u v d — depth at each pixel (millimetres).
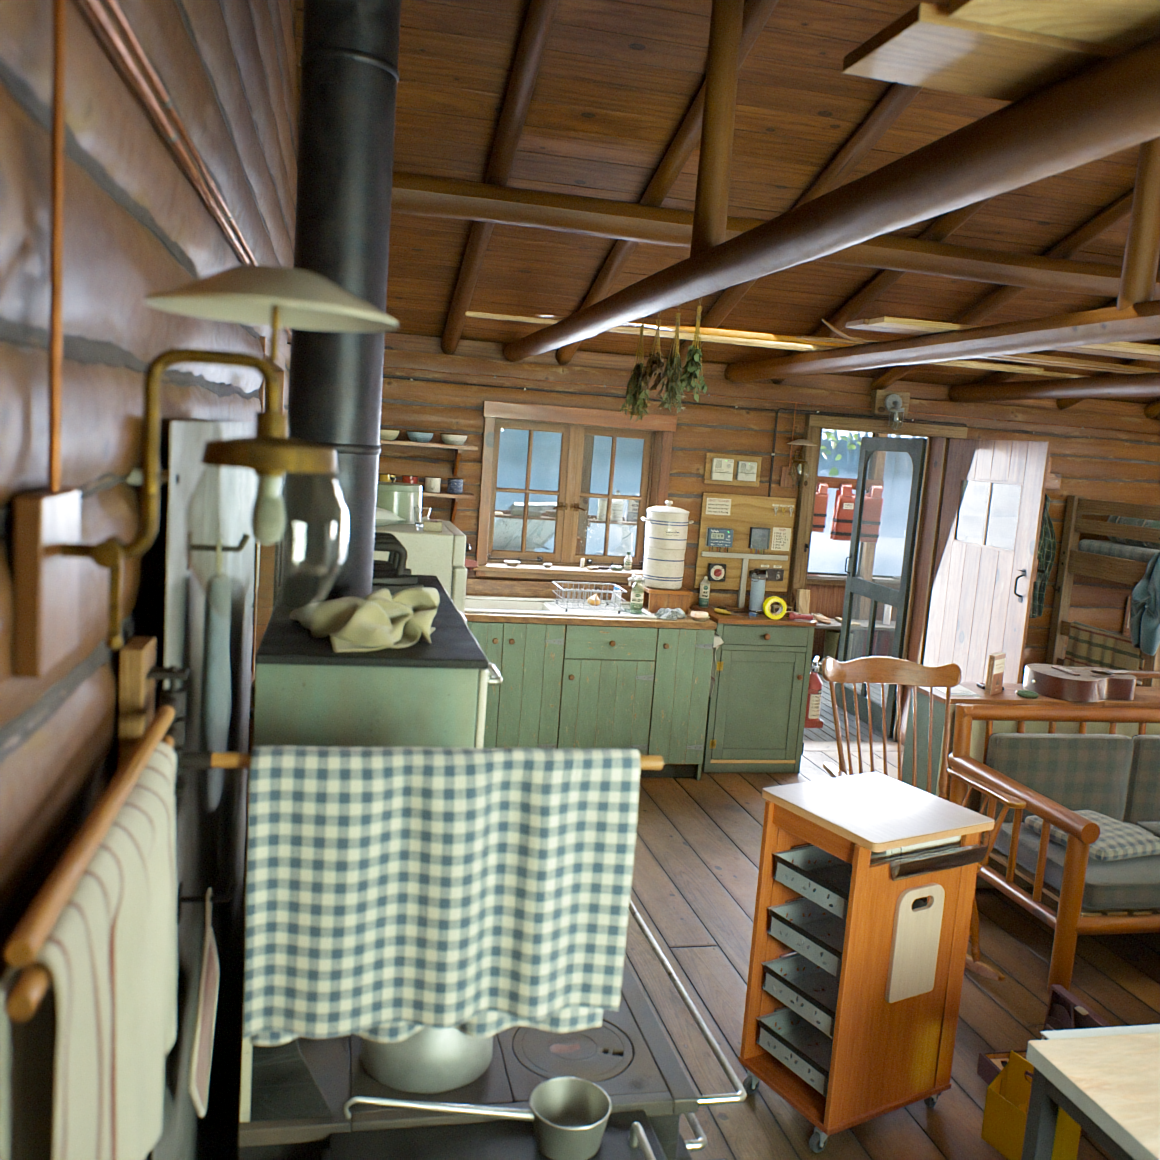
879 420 6256
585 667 5505
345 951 1107
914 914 2733
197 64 1372
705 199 2680
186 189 1300
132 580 1069
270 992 1112
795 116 3858
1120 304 3016
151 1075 881
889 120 3735
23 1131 658
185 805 1294
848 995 2664
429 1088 1583
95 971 664
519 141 4010
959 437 6384
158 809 858
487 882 1152
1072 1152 2739
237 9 1774
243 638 2037
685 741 5686
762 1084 3025
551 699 5490
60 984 592
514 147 3913
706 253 2608
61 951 605
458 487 5627
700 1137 1766
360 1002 1126
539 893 1147
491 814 1141
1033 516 5601
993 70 1348
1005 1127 2780
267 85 2528
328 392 1699
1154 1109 1737
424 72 3618
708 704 5875
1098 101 1238
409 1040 1588
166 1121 1252
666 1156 1646
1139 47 1195
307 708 1429
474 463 5832
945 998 2878
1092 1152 2828
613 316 3508
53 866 838
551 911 1157
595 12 3335
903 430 6298
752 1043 2990
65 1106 622
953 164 1533
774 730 5965
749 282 4954
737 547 6204
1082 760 4245
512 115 3711
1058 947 3637
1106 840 3810
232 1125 2322
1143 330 2930
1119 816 4335
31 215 680
